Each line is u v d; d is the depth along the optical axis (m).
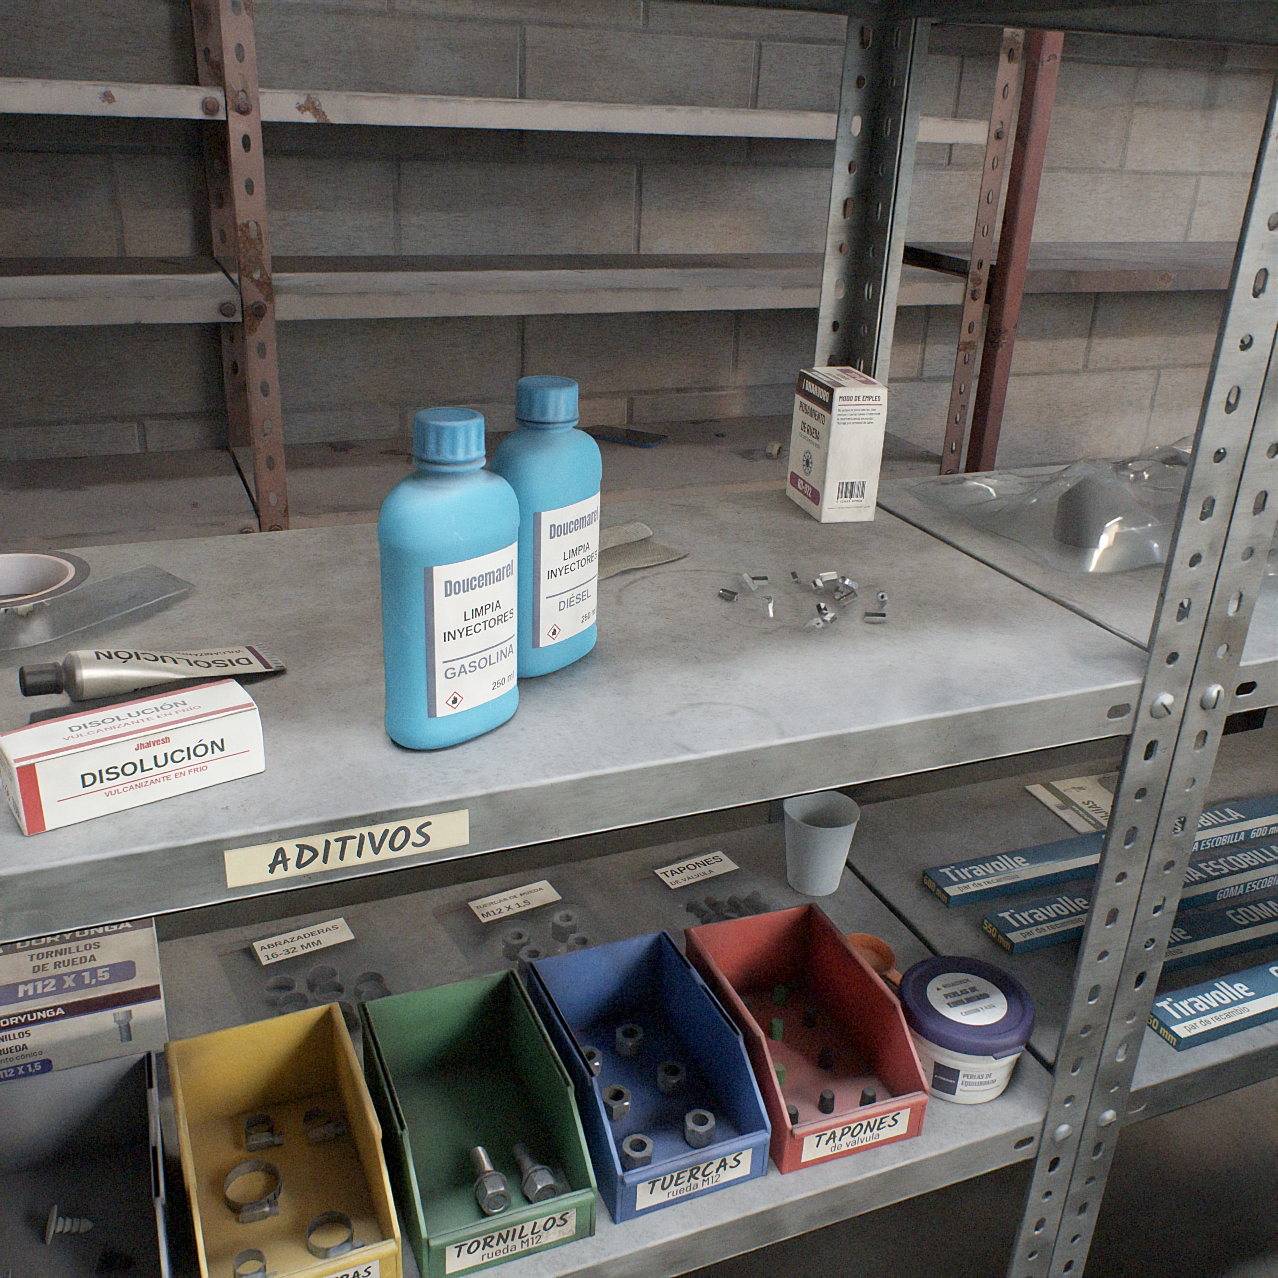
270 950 0.969
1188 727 0.753
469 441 0.568
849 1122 0.796
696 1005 0.862
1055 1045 0.922
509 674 0.629
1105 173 2.516
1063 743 0.719
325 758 0.602
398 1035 0.842
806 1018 0.919
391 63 1.932
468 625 0.595
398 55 1.932
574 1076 0.799
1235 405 0.668
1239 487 0.691
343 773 0.589
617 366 2.268
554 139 2.072
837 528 0.958
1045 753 2.151
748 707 0.671
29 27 1.738
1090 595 0.848
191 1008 0.921
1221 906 1.095
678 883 1.069
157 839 0.532
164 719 0.556
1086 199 2.519
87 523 1.676
